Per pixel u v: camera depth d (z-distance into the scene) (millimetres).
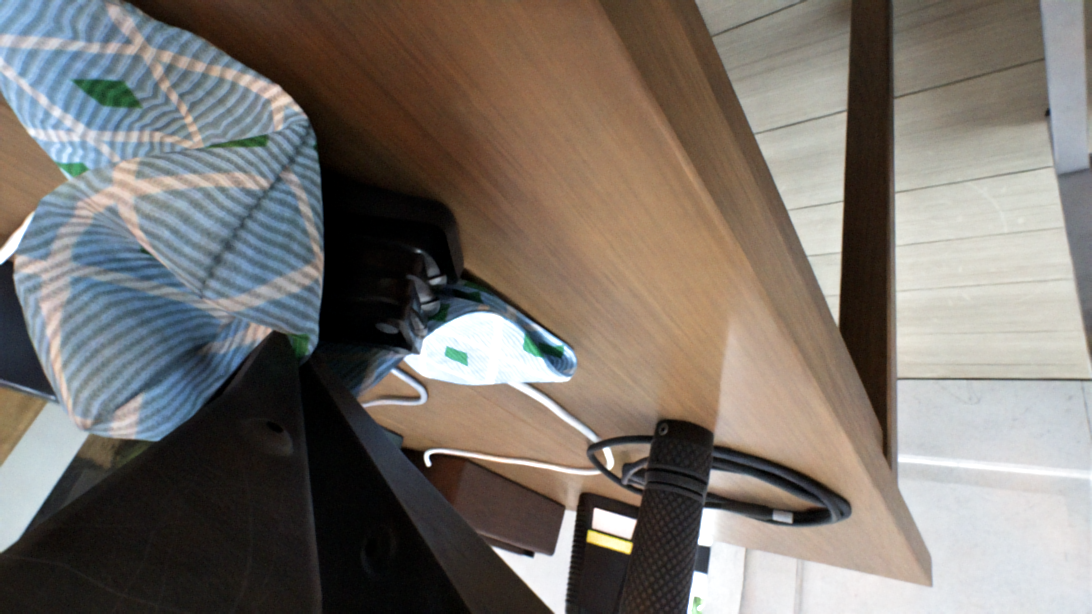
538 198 119
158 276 103
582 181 110
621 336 170
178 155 88
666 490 214
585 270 140
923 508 1431
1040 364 1372
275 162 89
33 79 108
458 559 70
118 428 91
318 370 99
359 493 78
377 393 351
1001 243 1052
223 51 105
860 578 1435
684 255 123
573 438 309
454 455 499
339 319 136
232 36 101
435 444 472
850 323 504
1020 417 1404
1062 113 663
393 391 332
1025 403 1413
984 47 749
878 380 464
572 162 106
